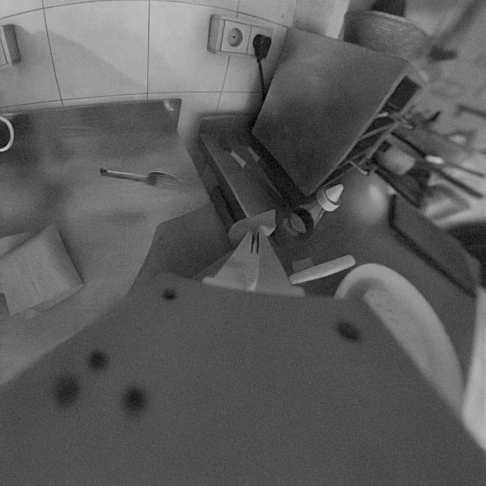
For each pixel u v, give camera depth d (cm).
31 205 25.5
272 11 27.9
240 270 7.3
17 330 9.8
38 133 39.1
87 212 25.5
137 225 23.9
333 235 16.4
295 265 14.7
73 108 36.5
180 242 21.1
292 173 26.4
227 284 6.2
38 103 35.8
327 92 18.0
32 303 12.3
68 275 15.5
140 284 15.6
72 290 15.4
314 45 18.6
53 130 39.3
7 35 22.9
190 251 20.0
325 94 18.4
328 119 18.3
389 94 8.7
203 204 26.5
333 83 16.6
